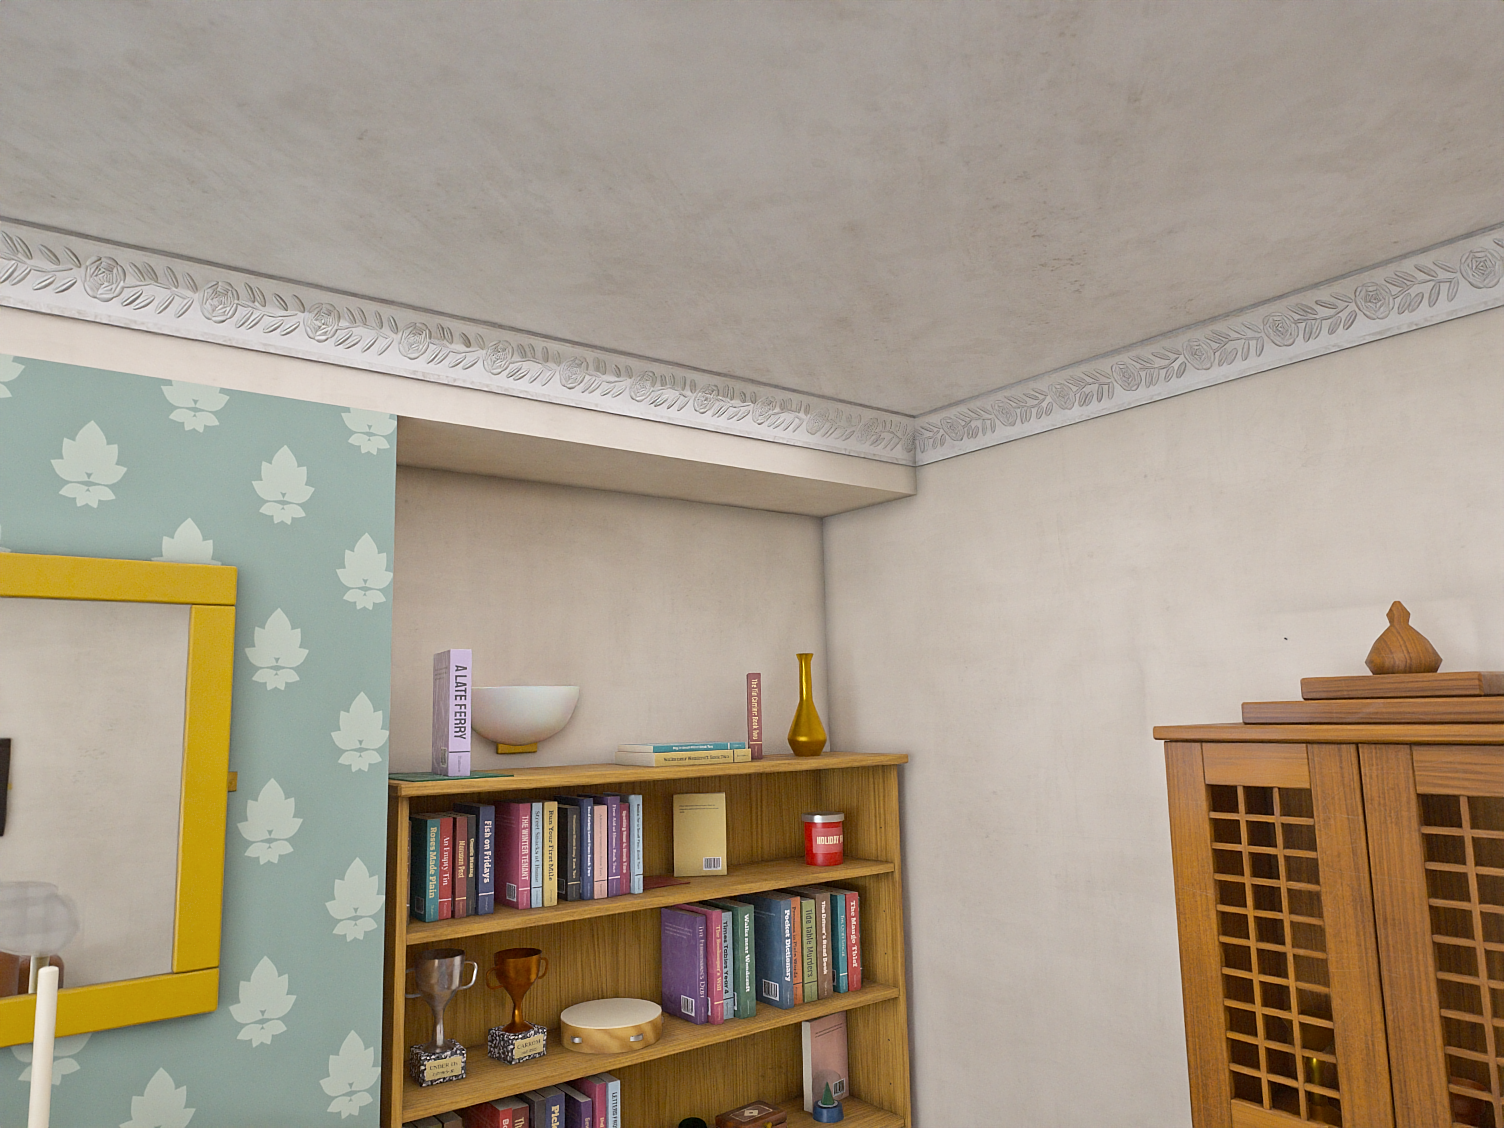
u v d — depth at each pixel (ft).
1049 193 4.497
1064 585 7.057
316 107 3.751
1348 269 5.361
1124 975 6.512
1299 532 5.821
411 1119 5.572
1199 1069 5.106
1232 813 5.071
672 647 8.027
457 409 5.977
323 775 5.298
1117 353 6.501
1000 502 7.546
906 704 8.174
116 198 4.368
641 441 6.713
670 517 8.162
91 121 3.808
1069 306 5.778
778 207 4.570
